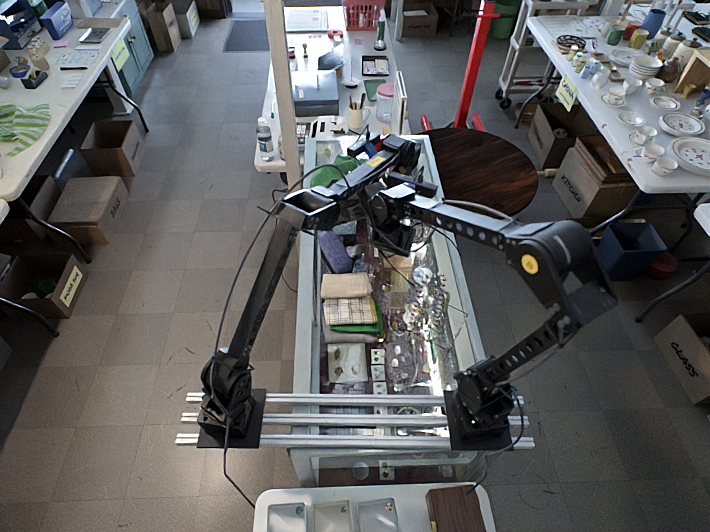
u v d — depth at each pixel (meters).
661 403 2.037
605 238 2.396
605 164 2.678
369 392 1.512
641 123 2.169
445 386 1.531
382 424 0.996
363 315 1.160
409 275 1.522
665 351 2.179
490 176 2.380
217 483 1.810
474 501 1.043
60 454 1.879
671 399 2.049
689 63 2.374
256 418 0.985
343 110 2.260
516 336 2.260
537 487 1.806
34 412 1.995
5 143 2.064
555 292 0.551
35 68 2.394
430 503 1.057
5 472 1.833
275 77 1.557
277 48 1.477
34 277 2.471
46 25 2.675
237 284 2.464
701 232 2.741
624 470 1.850
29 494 1.780
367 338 1.133
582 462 1.870
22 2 2.732
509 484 1.813
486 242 0.676
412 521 1.082
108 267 2.537
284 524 1.073
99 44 2.723
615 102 2.288
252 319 0.847
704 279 2.503
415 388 1.522
